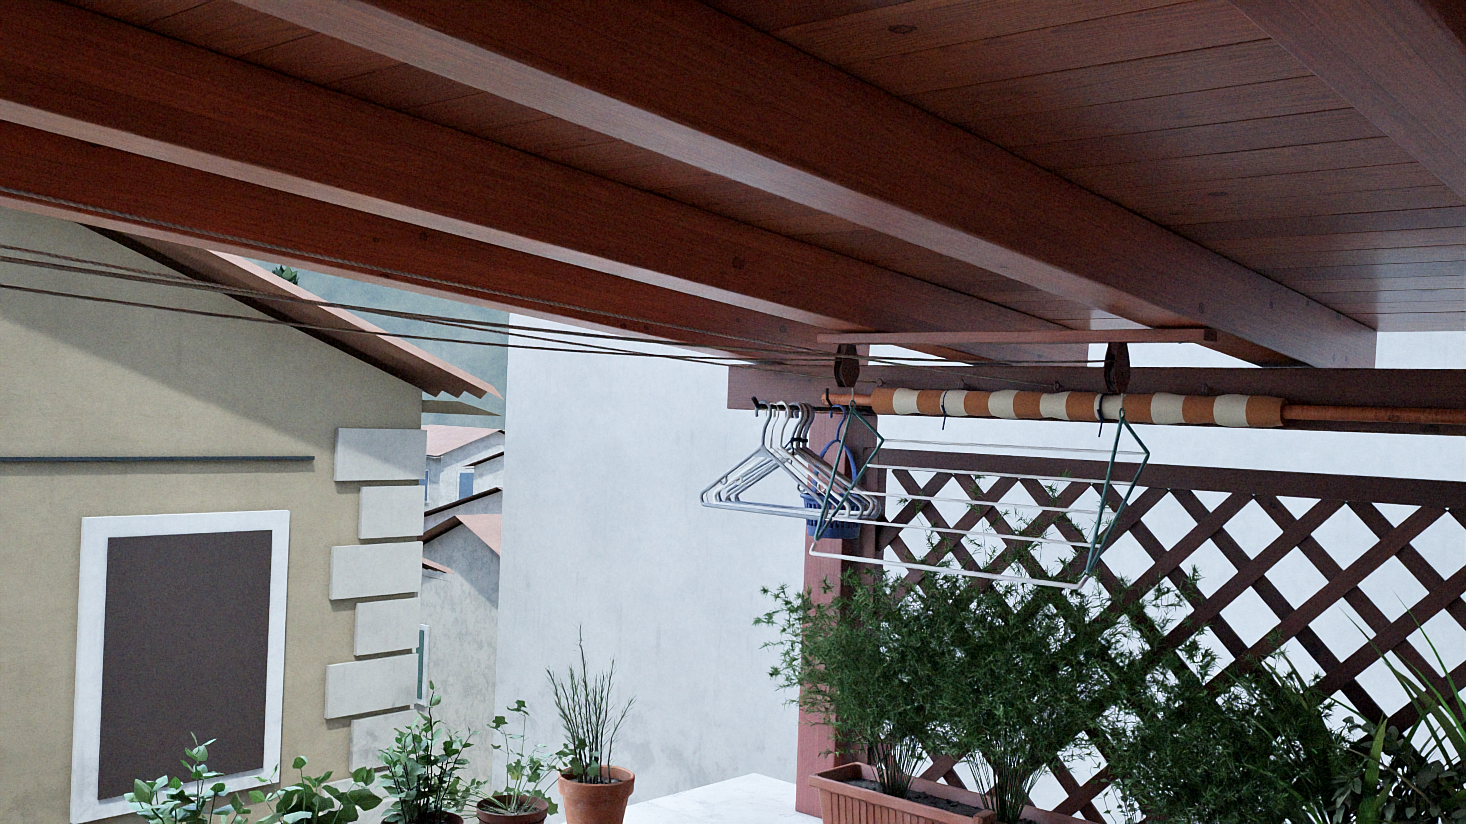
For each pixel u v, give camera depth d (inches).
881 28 50.46
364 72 62.67
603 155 73.96
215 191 87.33
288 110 64.16
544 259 107.58
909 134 59.11
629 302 114.51
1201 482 99.74
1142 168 66.13
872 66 54.90
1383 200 67.83
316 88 65.21
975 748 103.48
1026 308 112.22
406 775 95.71
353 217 94.81
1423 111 39.66
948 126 61.34
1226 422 94.84
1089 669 96.55
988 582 105.68
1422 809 85.60
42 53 55.95
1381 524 91.92
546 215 75.91
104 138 60.17
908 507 117.72
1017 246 66.02
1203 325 82.58
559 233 76.64
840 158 55.56
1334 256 81.46
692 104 49.08
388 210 70.74
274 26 57.16
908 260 95.96
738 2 49.19
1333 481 93.43
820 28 51.08
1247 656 97.46
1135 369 101.74
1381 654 86.56
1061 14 47.38
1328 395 92.24
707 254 85.64
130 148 61.72
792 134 53.27
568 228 77.12
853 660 114.78
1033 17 47.91
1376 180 64.30
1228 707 89.04
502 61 43.39
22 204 79.98
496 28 42.52
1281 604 96.27
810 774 113.30
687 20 48.79
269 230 90.16
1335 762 84.91
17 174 78.47
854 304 97.04
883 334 98.57
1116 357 86.28
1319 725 89.33
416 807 97.67
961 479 114.55
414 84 63.77
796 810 122.55
